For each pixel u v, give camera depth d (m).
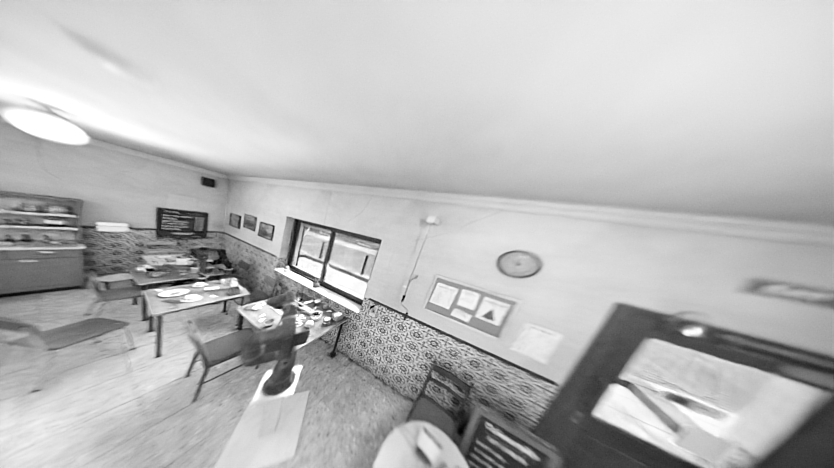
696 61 0.268
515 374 1.268
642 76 0.303
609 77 0.315
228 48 0.415
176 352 1.705
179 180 2.914
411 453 0.899
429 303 1.548
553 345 1.157
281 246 2.659
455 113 0.482
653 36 0.250
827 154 0.383
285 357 1.100
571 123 0.437
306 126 0.731
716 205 0.714
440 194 1.421
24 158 1.931
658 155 0.490
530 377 1.226
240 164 1.927
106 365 1.472
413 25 0.294
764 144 0.389
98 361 1.490
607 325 1.027
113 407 1.219
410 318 1.642
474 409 1.134
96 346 1.612
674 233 0.910
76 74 0.677
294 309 1.154
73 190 2.217
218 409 1.324
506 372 1.295
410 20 0.288
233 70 0.486
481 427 1.097
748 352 0.804
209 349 1.465
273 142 1.007
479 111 0.458
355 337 1.997
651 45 0.260
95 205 2.376
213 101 0.677
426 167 0.926
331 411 1.460
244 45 0.398
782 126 0.341
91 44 0.494
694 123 0.371
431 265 1.540
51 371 1.355
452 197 1.377
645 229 0.956
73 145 2.120
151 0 0.339
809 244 0.744
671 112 0.357
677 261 0.909
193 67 0.506
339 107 0.558
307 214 2.329
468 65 0.343
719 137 0.393
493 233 1.303
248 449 1.139
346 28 0.320
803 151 0.387
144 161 2.570
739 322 0.829
